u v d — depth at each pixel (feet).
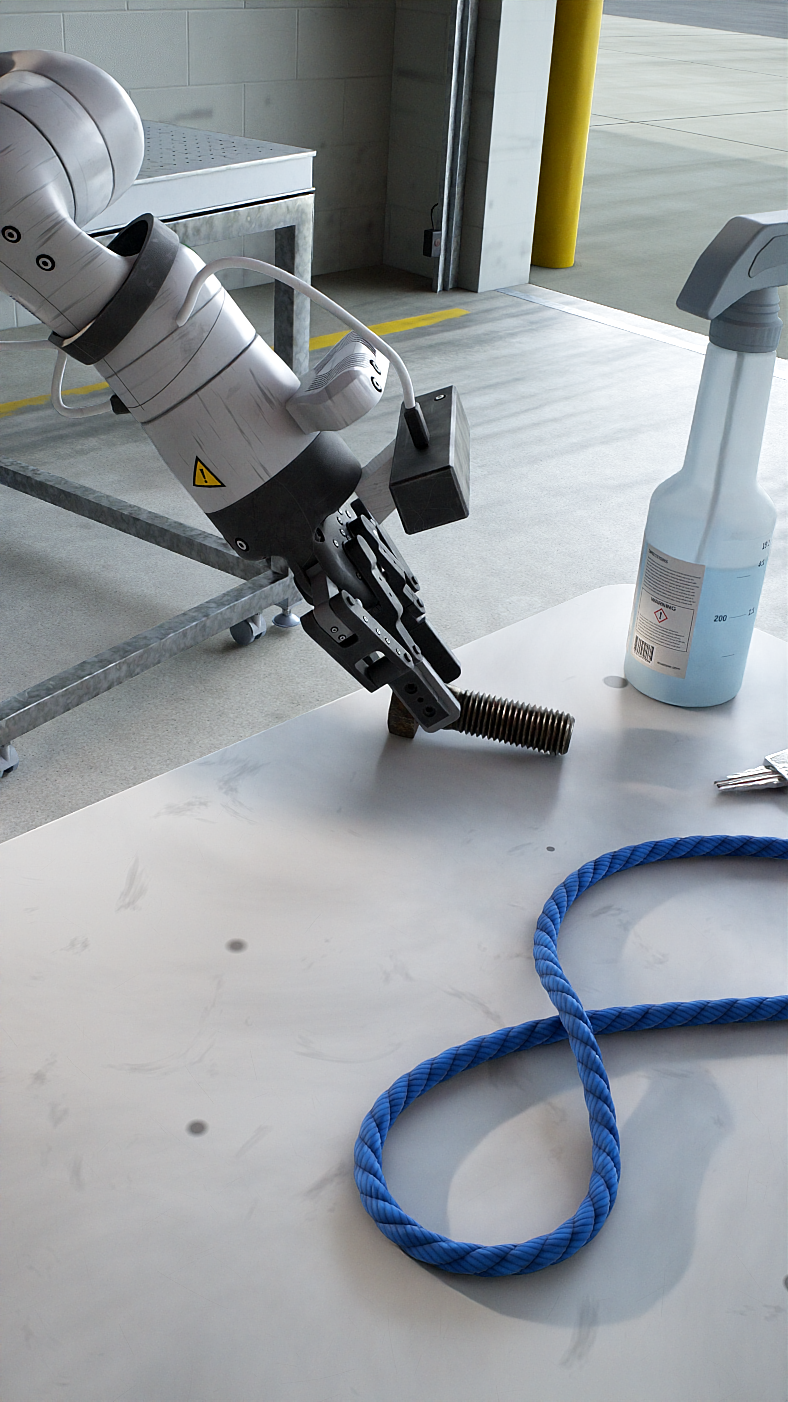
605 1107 1.626
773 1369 1.380
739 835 2.127
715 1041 1.784
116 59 12.215
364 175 14.785
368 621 2.104
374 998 1.820
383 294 14.342
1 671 7.268
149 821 2.130
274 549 2.126
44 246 1.882
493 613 8.159
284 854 2.077
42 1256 1.450
